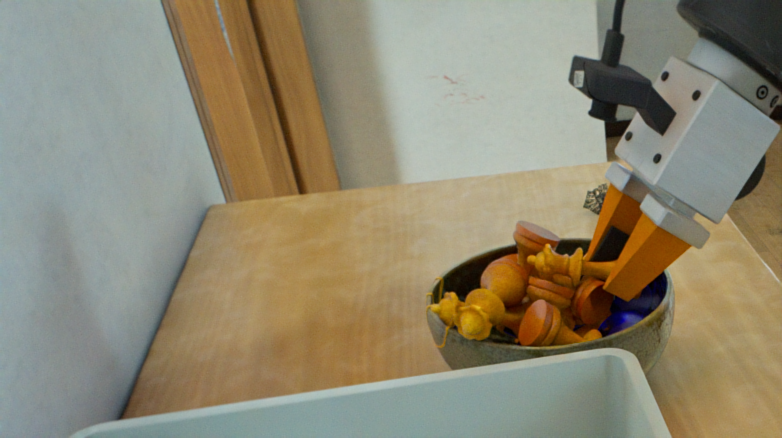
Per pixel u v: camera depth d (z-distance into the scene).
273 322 0.710
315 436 0.493
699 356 0.657
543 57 2.003
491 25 1.941
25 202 0.534
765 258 2.926
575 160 2.146
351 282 0.765
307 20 1.849
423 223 0.863
